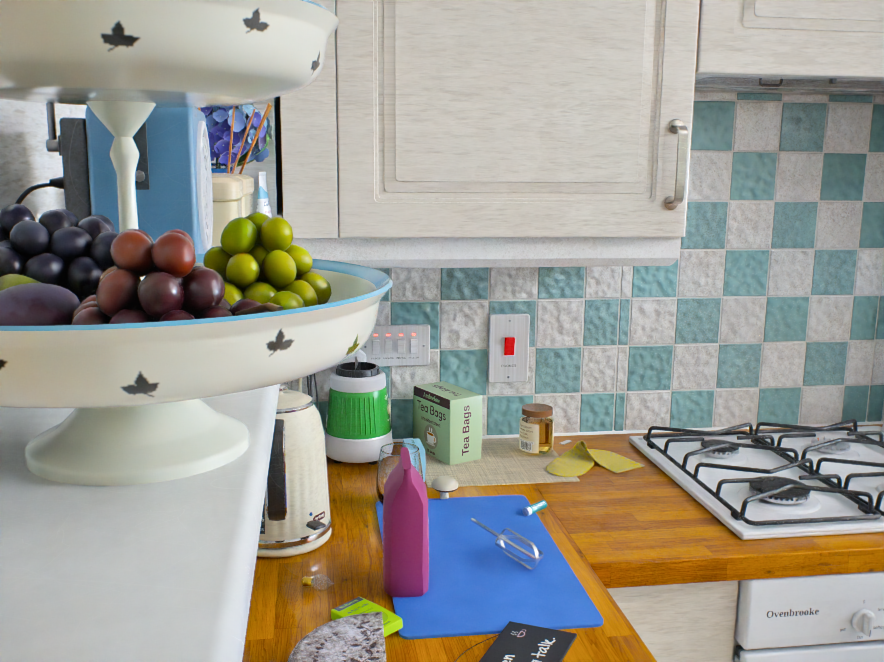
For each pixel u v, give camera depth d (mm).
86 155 599
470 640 1067
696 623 1340
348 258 1460
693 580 1302
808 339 1928
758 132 1820
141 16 329
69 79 351
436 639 1069
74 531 351
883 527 1390
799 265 1891
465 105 1416
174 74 355
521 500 1504
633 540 1357
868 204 1886
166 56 341
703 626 1343
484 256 1493
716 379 1916
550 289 1821
